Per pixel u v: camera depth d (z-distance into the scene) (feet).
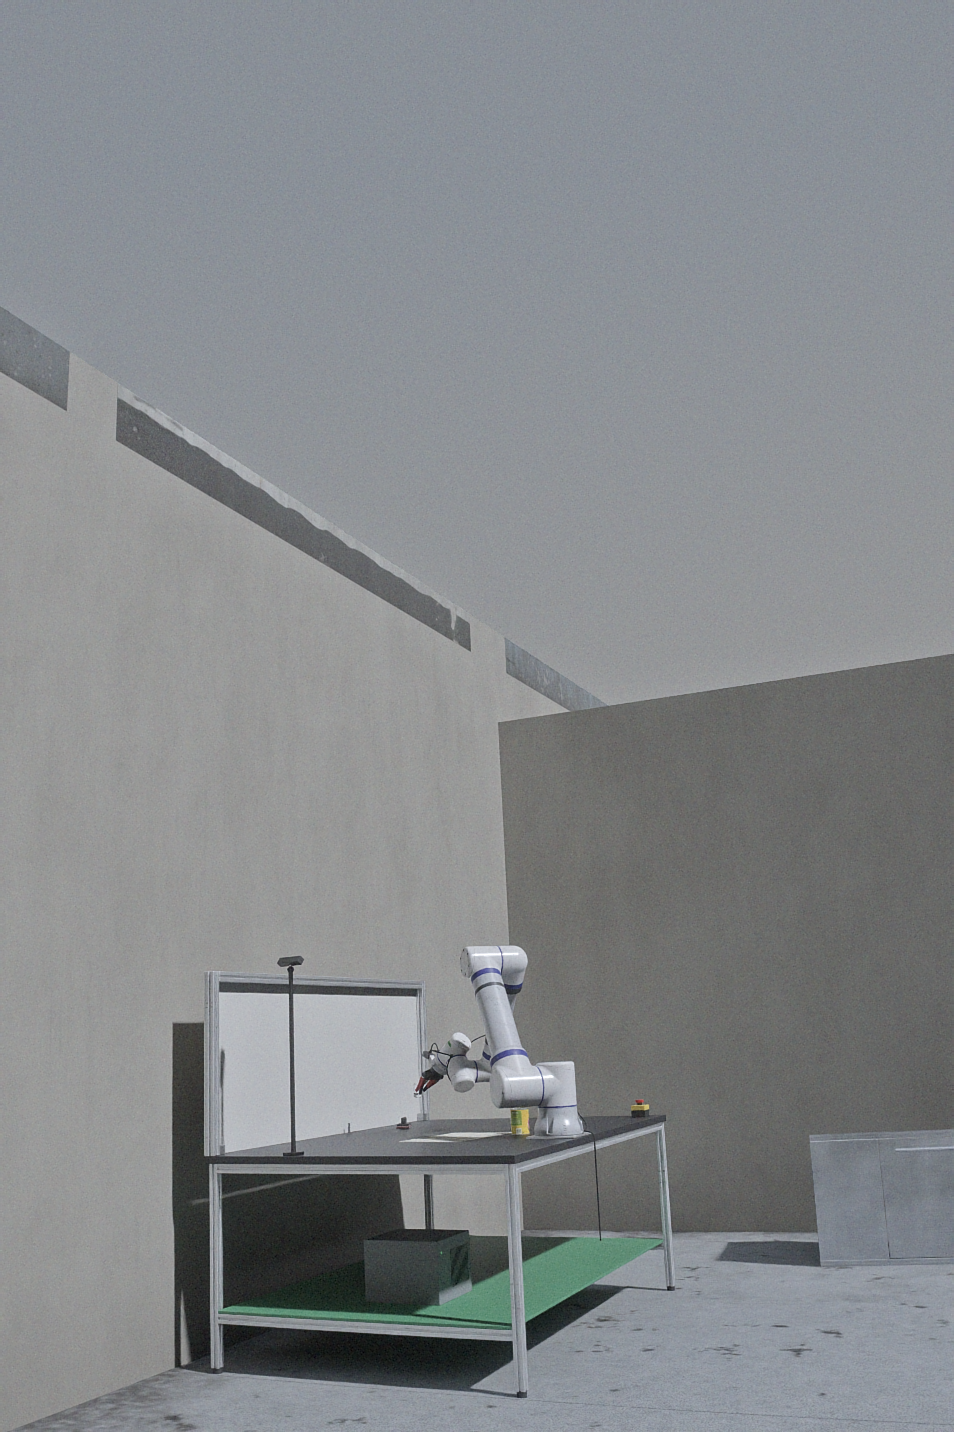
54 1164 14.559
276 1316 15.325
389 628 24.523
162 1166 16.281
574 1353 15.804
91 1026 15.472
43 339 16.425
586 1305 18.595
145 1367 15.406
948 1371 13.968
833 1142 20.978
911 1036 23.953
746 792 26.226
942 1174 20.418
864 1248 20.409
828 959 24.873
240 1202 17.667
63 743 15.747
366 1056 20.237
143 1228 15.771
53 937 15.102
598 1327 17.152
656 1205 25.247
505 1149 15.305
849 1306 17.532
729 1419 12.756
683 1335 16.438
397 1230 16.685
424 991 22.124
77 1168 14.887
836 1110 24.231
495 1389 14.333
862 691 25.669
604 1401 13.644
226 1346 16.898
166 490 18.481
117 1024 15.907
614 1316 17.772
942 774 24.700
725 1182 24.796
